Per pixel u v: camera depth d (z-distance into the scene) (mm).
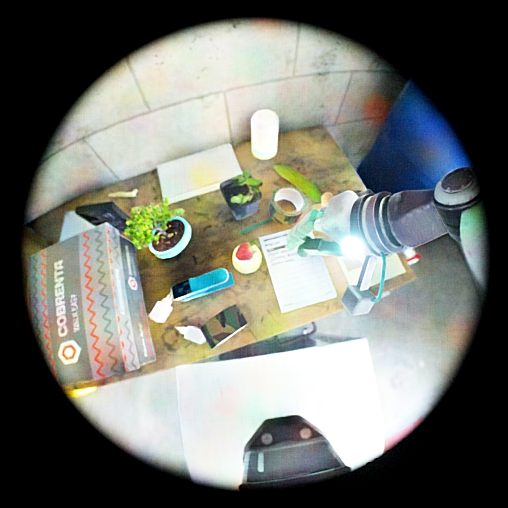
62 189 595
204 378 528
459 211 123
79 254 433
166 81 442
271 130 534
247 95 547
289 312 512
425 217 155
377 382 1180
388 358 1224
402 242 180
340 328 1296
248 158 672
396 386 1164
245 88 525
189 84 469
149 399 1178
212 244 576
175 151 644
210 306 522
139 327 463
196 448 469
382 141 662
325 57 491
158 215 456
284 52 457
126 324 411
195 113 549
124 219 535
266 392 514
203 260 562
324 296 517
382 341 1259
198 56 413
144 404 1167
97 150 535
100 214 493
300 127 714
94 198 641
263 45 429
